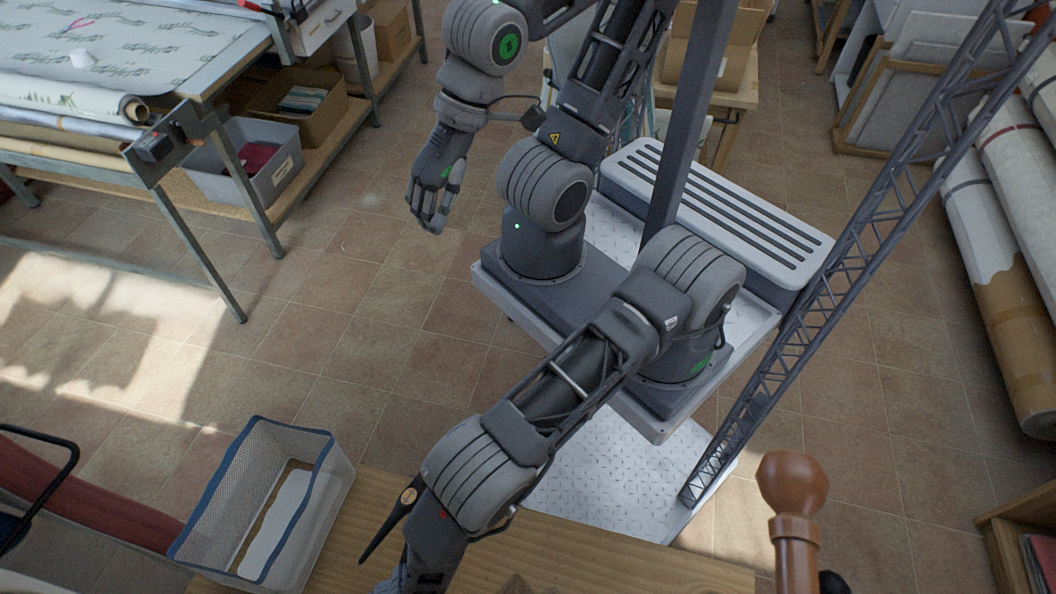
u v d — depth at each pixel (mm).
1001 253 2160
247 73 3237
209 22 2148
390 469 1913
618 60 744
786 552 396
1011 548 1666
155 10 2210
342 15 2561
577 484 1699
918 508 1837
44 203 2784
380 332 2284
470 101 616
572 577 992
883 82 2787
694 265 673
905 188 2880
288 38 2136
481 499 551
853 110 3048
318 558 1011
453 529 591
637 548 1023
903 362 2199
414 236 2645
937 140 2908
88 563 1723
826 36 3585
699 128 763
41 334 2274
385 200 2810
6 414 2045
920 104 2794
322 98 2851
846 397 2098
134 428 2010
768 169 2980
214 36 2073
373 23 3010
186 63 1943
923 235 2658
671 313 645
